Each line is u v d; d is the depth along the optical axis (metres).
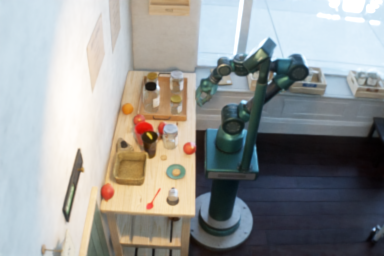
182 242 2.150
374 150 3.432
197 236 2.687
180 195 2.009
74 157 1.433
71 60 1.332
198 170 3.181
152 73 2.555
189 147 2.158
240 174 2.153
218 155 2.213
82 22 1.439
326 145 3.452
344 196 3.041
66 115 1.309
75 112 1.425
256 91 1.792
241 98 3.288
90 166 1.706
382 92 3.195
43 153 1.085
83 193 1.583
